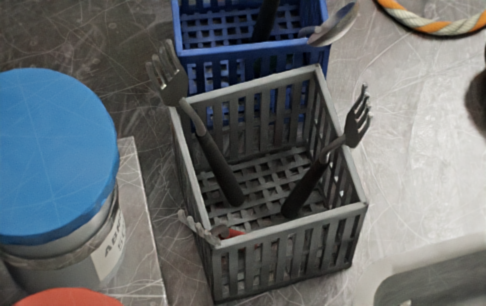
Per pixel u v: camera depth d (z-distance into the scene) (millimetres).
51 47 995
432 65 991
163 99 809
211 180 953
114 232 729
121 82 984
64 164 641
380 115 974
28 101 655
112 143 646
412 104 978
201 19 1000
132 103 977
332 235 840
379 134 968
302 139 953
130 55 993
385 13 1008
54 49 994
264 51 850
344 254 892
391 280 829
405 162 959
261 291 915
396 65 990
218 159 879
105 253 731
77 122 650
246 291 905
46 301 614
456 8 1010
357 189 807
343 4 1011
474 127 970
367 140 966
